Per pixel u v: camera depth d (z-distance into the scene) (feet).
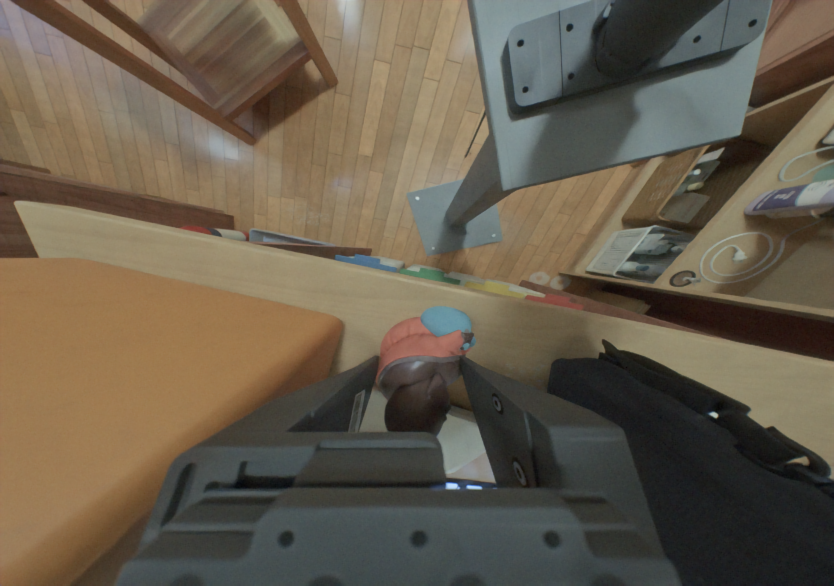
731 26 0.431
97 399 0.177
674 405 0.306
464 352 0.437
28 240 1.540
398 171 2.718
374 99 2.419
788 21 1.415
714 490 0.217
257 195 2.907
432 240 3.036
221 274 0.462
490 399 0.233
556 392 0.488
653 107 0.512
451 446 0.659
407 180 2.759
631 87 0.499
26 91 2.510
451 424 0.637
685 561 0.252
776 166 1.443
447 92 2.368
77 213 0.421
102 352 0.224
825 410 0.567
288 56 1.956
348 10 2.128
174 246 0.438
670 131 0.531
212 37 1.921
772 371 0.518
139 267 0.462
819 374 0.516
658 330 0.487
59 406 0.165
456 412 0.558
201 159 2.745
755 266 1.726
